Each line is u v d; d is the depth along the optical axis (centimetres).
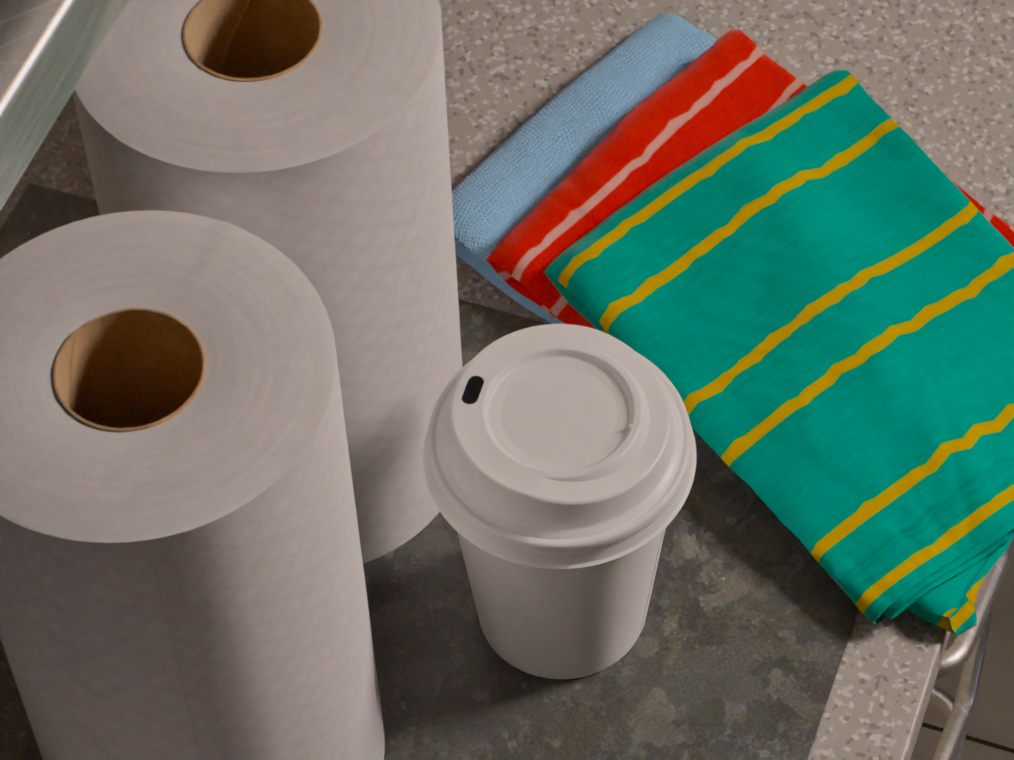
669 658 101.4
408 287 92.1
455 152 114.8
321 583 83.7
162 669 81.9
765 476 103.2
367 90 85.5
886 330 106.1
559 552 90.9
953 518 103.4
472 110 116.1
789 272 107.1
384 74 85.9
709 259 107.7
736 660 101.4
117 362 82.3
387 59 86.3
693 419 104.5
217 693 83.8
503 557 91.6
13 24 65.1
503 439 91.4
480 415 91.5
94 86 85.4
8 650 86.1
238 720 85.6
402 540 103.5
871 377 104.9
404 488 101.0
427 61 86.3
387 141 85.4
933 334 106.7
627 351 93.4
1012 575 212.7
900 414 104.4
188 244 81.9
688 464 92.7
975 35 119.3
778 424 104.0
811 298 106.4
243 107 85.0
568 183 110.4
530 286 108.5
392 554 103.5
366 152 84.9
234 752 87.1
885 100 117.0
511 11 119.4
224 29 89.3
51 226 112.0
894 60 118.3
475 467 90.4
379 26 87.1
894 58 118.4
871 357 105.3
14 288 80.9
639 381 92.9
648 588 98.6
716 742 99.5
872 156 110.4
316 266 88.0
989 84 117.7
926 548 102.5
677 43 116.6
